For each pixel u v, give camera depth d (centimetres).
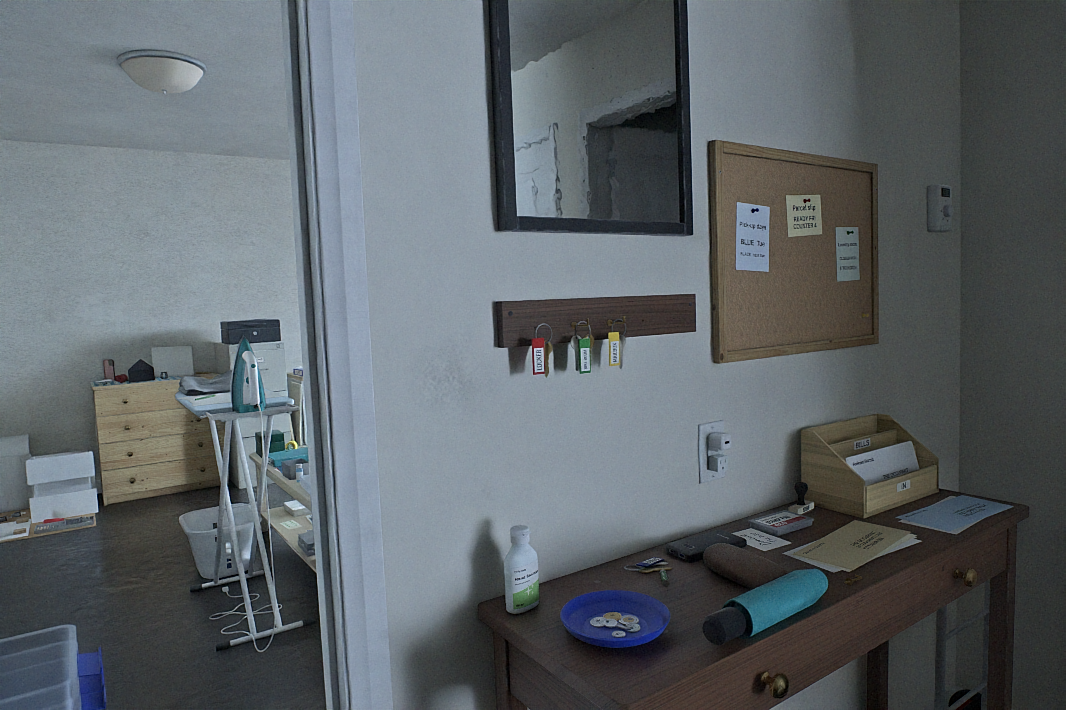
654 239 122.5
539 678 95.0
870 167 157.4
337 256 89.6
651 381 123.4
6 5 255.6
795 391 147.5
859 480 135.3
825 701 159.1
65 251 470.1
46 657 251.9
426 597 99.9
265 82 360.3
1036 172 171.0
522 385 107.8
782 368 144.6
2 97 362.1
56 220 466.4
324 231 88.6
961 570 126.1
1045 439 173.7
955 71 182.4
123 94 368.2
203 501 456.6
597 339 113.7
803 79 145.0
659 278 123.5
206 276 521.5
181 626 274.5
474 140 101.3
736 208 132.7
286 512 384.7
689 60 125.7
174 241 508.2
